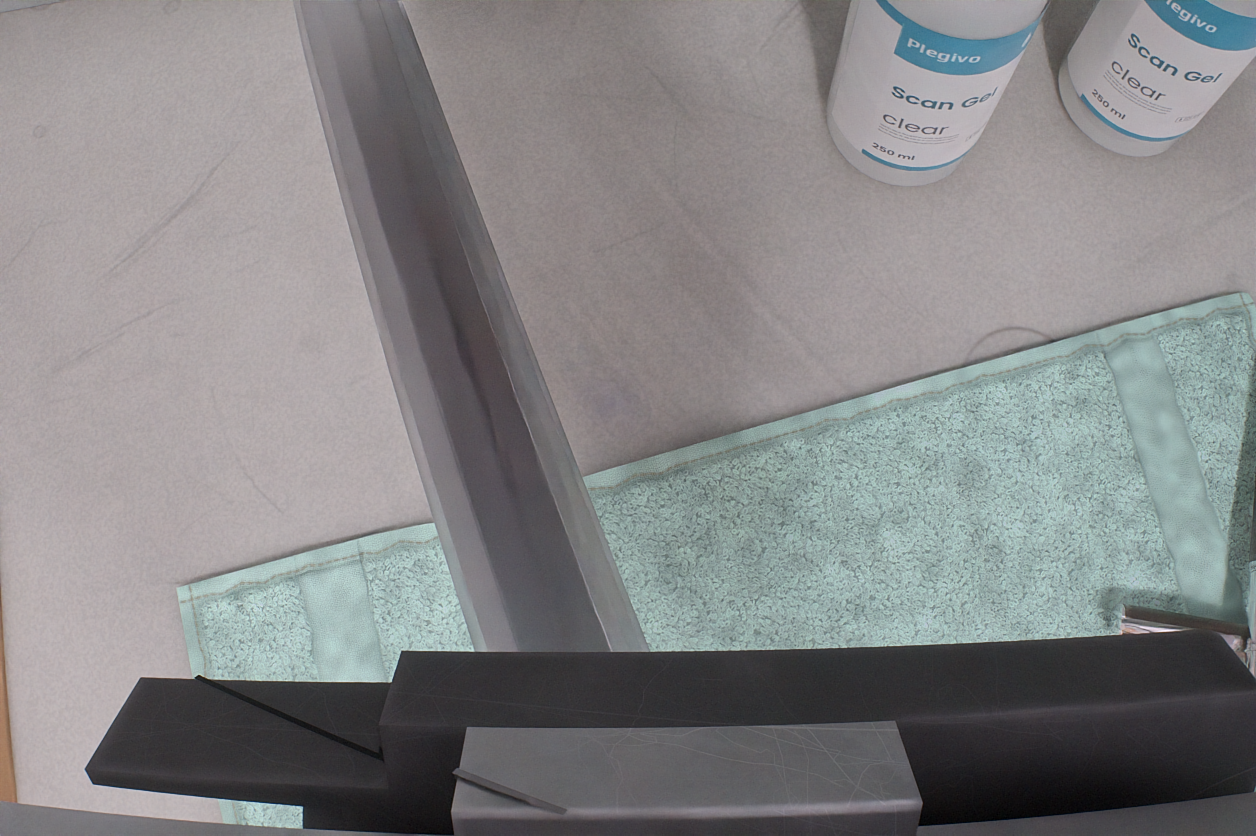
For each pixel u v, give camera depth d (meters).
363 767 0.058
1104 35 0.324
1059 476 0.341
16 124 0.395
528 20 0.391
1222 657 0.059
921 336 0.358
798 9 0.387
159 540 0.354
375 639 0.340
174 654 0.345
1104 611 0.331
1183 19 0.285
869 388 0.355
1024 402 0.347
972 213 0.367
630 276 0.367
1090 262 0.361
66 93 0.396
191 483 0.358
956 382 0.349
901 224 0.367
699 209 0.371
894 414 0.348
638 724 0.055
